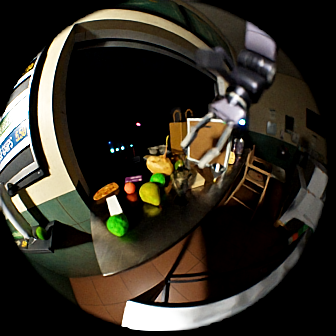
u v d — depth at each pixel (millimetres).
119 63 1324
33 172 95
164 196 323
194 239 855
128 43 206
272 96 849
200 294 228
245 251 488
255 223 746
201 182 346
